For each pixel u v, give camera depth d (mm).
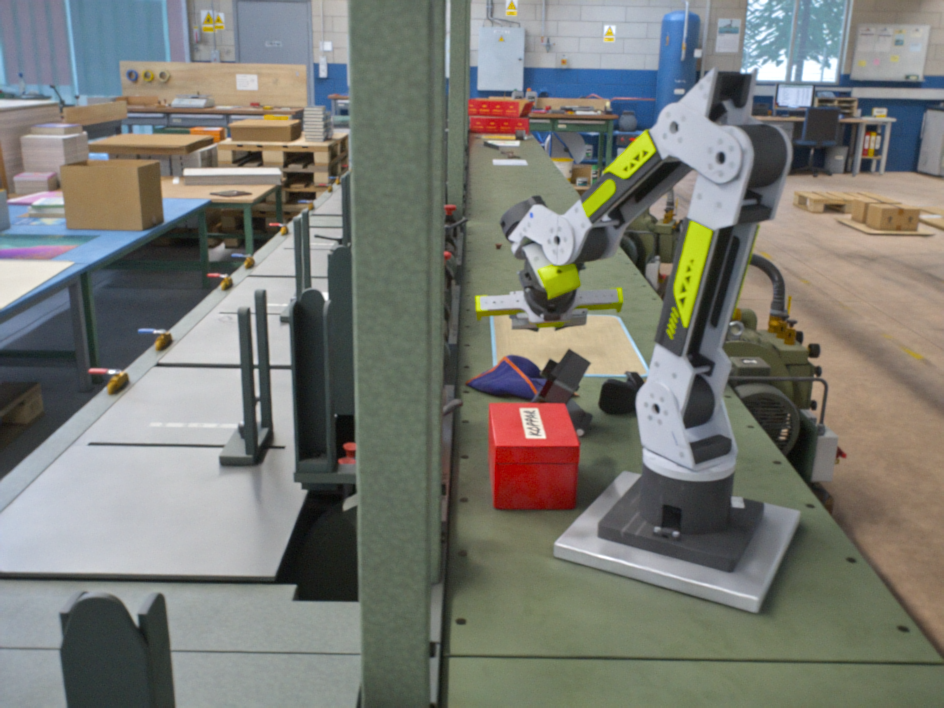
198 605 866
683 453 931
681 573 904
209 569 926
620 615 863
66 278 3668
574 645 817
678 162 960
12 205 5310
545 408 1147
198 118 9051
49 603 864
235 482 1115
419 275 538
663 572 906
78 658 445
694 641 826
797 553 979
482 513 1052
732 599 877
